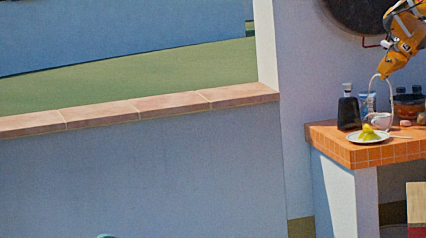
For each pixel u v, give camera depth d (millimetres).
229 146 4368
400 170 4584
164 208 4349
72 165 4219
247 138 4381
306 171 4474
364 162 4007
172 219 4366
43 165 4190
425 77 4531
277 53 4345
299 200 4491
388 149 4022
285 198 4476
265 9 4393
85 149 4220
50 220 4239
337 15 4294
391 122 4205
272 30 4345
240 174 4403
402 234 4384
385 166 4562
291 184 4469
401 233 4396
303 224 4517
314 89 4414
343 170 4129
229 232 4440
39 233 4237
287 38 4344
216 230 4423
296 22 4340
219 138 4351
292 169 4457
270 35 4378
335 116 4461
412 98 4404
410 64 4502
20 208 4199
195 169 4350
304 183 4482
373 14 4333
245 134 4376
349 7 4299
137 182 4299
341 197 4188
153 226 4351
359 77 4455
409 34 3946
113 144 4245
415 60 4505
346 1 4289
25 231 4222
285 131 4417
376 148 4009
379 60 4463
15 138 4142
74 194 4244
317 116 4440
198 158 4345
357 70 4447
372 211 4081
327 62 4406
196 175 4356
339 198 4210
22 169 4172
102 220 4293
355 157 3994
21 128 4121
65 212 4248
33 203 4209
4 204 4180
